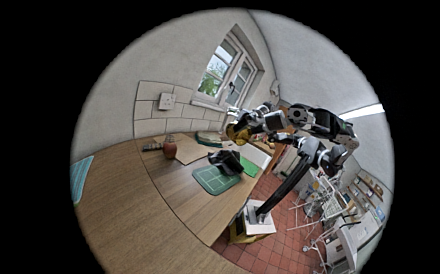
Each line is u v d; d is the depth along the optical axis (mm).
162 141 379
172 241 130
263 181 2273
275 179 2642
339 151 199
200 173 322
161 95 276
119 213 96
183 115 496
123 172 168
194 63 279
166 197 200
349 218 811
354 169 1312
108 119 119
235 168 410
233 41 298
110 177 125
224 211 242
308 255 860
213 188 291
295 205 1953
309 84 713
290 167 2596
